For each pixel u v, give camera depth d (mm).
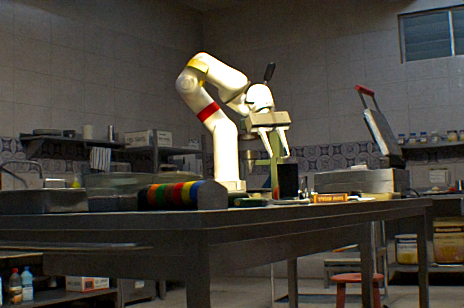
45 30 5976
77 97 6290
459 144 6670
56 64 6074
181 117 7790
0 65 5491
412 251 6364
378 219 2567
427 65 6898
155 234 1528
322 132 7465
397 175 3007
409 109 6975
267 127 2163
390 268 6303
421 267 3176
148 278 1867
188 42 8033
